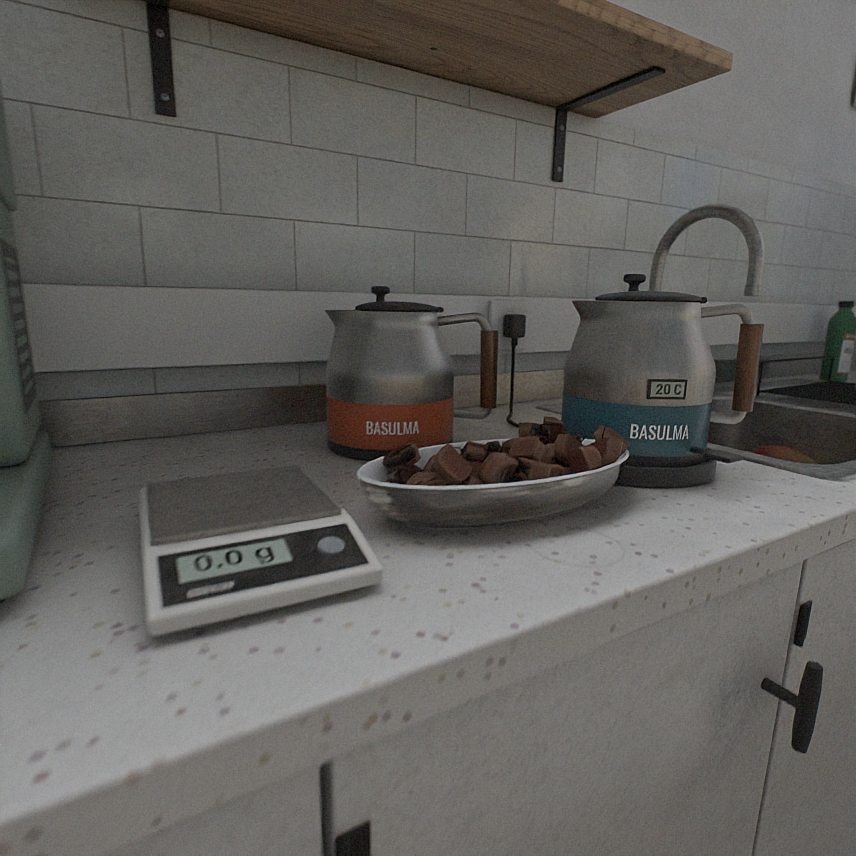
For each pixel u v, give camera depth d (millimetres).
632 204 1142
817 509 529
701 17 1153
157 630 303
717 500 550
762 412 1130
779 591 535
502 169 966
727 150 1278
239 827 279
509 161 970
